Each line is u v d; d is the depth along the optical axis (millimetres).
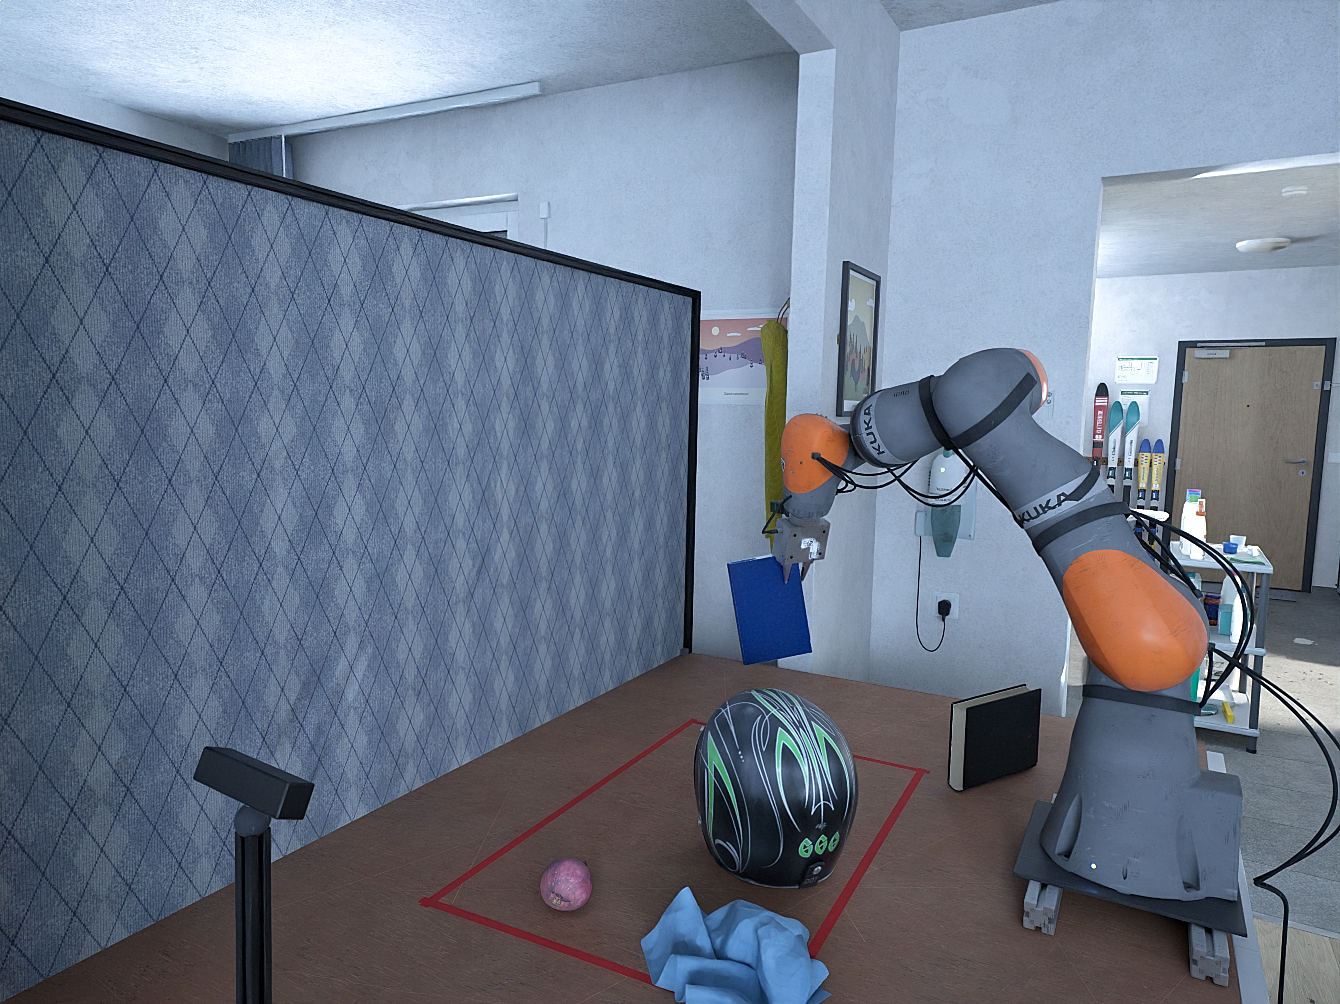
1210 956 1183
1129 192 4884
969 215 2795
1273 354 7435
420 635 1670
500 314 1808
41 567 1101
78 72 3440
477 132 3664
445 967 1168
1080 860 1343
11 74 3470
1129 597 1270
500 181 3630
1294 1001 2276
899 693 2311
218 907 1298
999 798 1707
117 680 1190
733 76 3125
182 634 1262
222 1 2771
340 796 1532
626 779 1747
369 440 1531
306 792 716
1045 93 2671
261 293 1334
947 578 2913
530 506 1937
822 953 1213
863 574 2925
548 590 2017
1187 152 2518
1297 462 7362
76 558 1135
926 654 2965
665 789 1706
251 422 1333
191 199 1233
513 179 3599
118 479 1172
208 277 1260
